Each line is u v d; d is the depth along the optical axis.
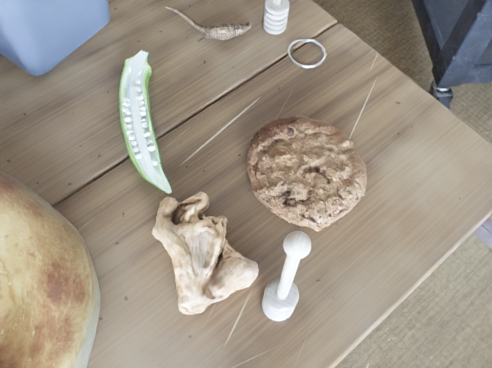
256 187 0.341
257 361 0.296
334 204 0.333
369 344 0.988
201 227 0.314
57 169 0.352
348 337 0.304
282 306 0.286
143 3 0.433
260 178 0.343
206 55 0.408
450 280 1.057
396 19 1.422
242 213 0.341
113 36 0.414
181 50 0.409
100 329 0.301
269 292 0.289
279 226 0.338
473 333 1.006
